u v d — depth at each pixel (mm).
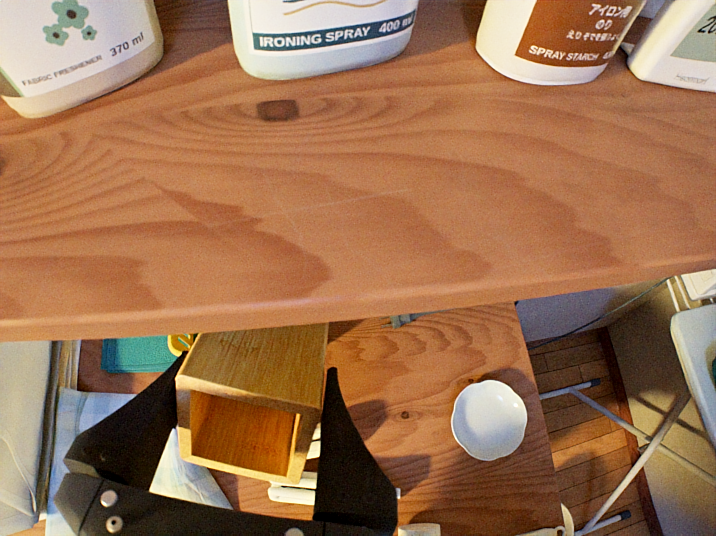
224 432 201
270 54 146
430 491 476
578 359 1417
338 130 151
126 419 140
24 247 116
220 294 116
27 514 341
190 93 156
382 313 133
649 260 137
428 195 140
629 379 1287
